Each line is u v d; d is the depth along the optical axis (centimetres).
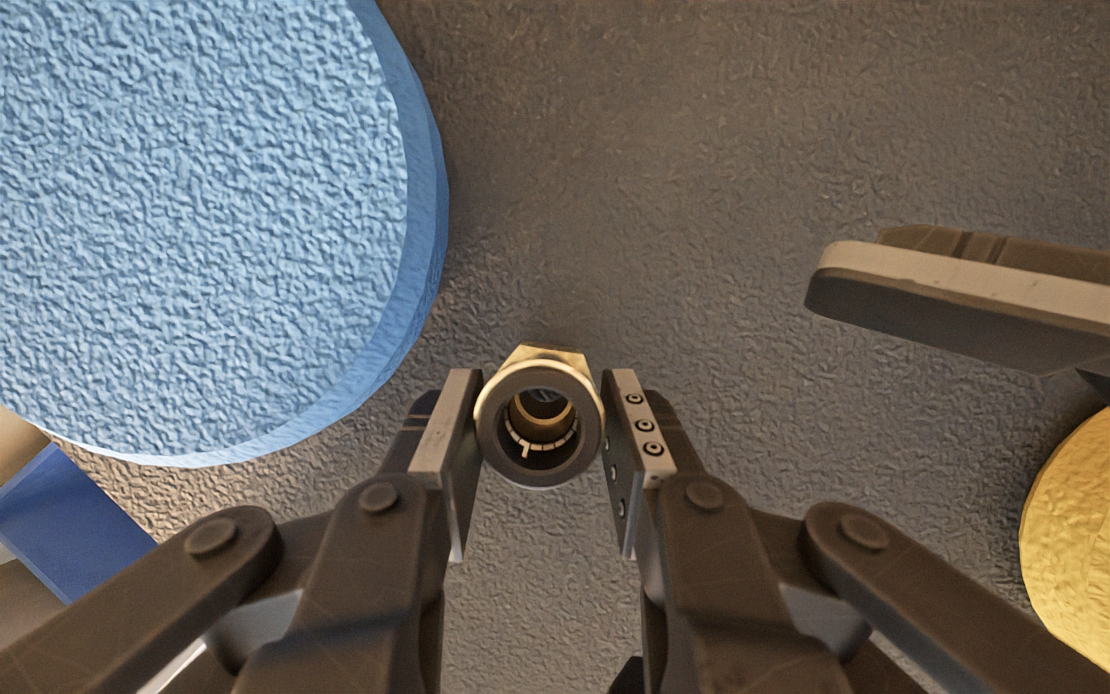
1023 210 11.1
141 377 9.4
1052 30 10.5
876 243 6.8
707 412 12.1
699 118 10.9
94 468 12.7
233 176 8.7
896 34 10.6
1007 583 12.7
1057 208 11.1
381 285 9.0
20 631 65.4
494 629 13.3
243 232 8.9
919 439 12.1
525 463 7.3
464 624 13.3
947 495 12.3
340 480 12.6
